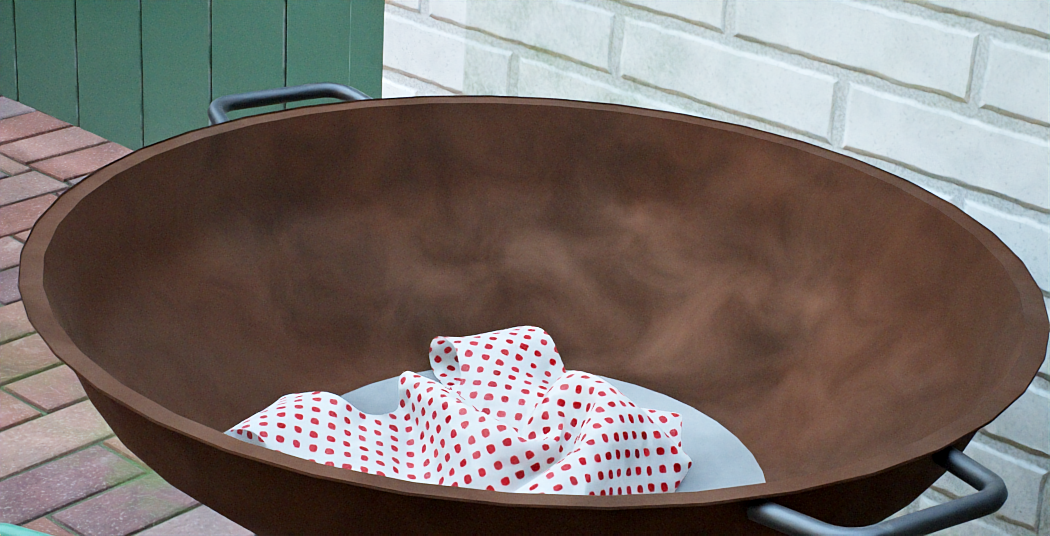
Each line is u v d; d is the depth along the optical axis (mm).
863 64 1571
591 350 1437
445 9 1849
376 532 1009
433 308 1442
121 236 1309
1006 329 1215
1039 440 1557
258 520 1045
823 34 1587
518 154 1488
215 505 1063
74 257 1247
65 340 1095
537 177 1489
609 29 1728
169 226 1354
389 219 1462
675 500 975
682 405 1386
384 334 1421
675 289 1445
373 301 1429
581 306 1453
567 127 1488
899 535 963
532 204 1486
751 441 1341
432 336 1433
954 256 1315
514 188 1488
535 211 1484
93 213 1285
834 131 1605
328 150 1449
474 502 963
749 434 1349
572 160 1488
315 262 1423
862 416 1295
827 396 1333
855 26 1566
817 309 1388
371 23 1923
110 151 2406
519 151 1488
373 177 1465
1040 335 1171
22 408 1818
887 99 1565
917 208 1357
